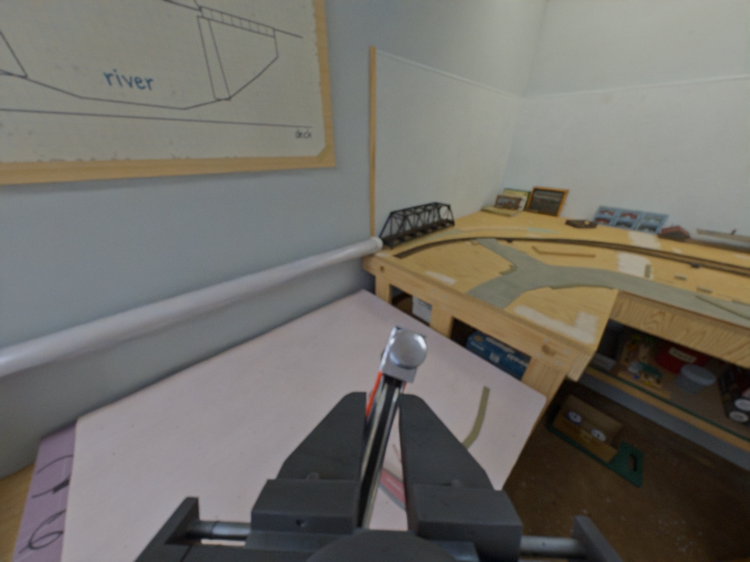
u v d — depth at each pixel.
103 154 0.421
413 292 0.808
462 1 0.828
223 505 0.398
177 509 0.086
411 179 0.977
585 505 1.096
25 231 0.399
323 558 0.066
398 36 0.717
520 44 1.151
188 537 0.085
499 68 1.108
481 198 1.454
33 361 0.413
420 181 1.019
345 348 0.706
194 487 0.418
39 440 0.506
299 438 0.489
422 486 0.091
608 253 0.926
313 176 0.698
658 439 1.349
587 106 1.182
